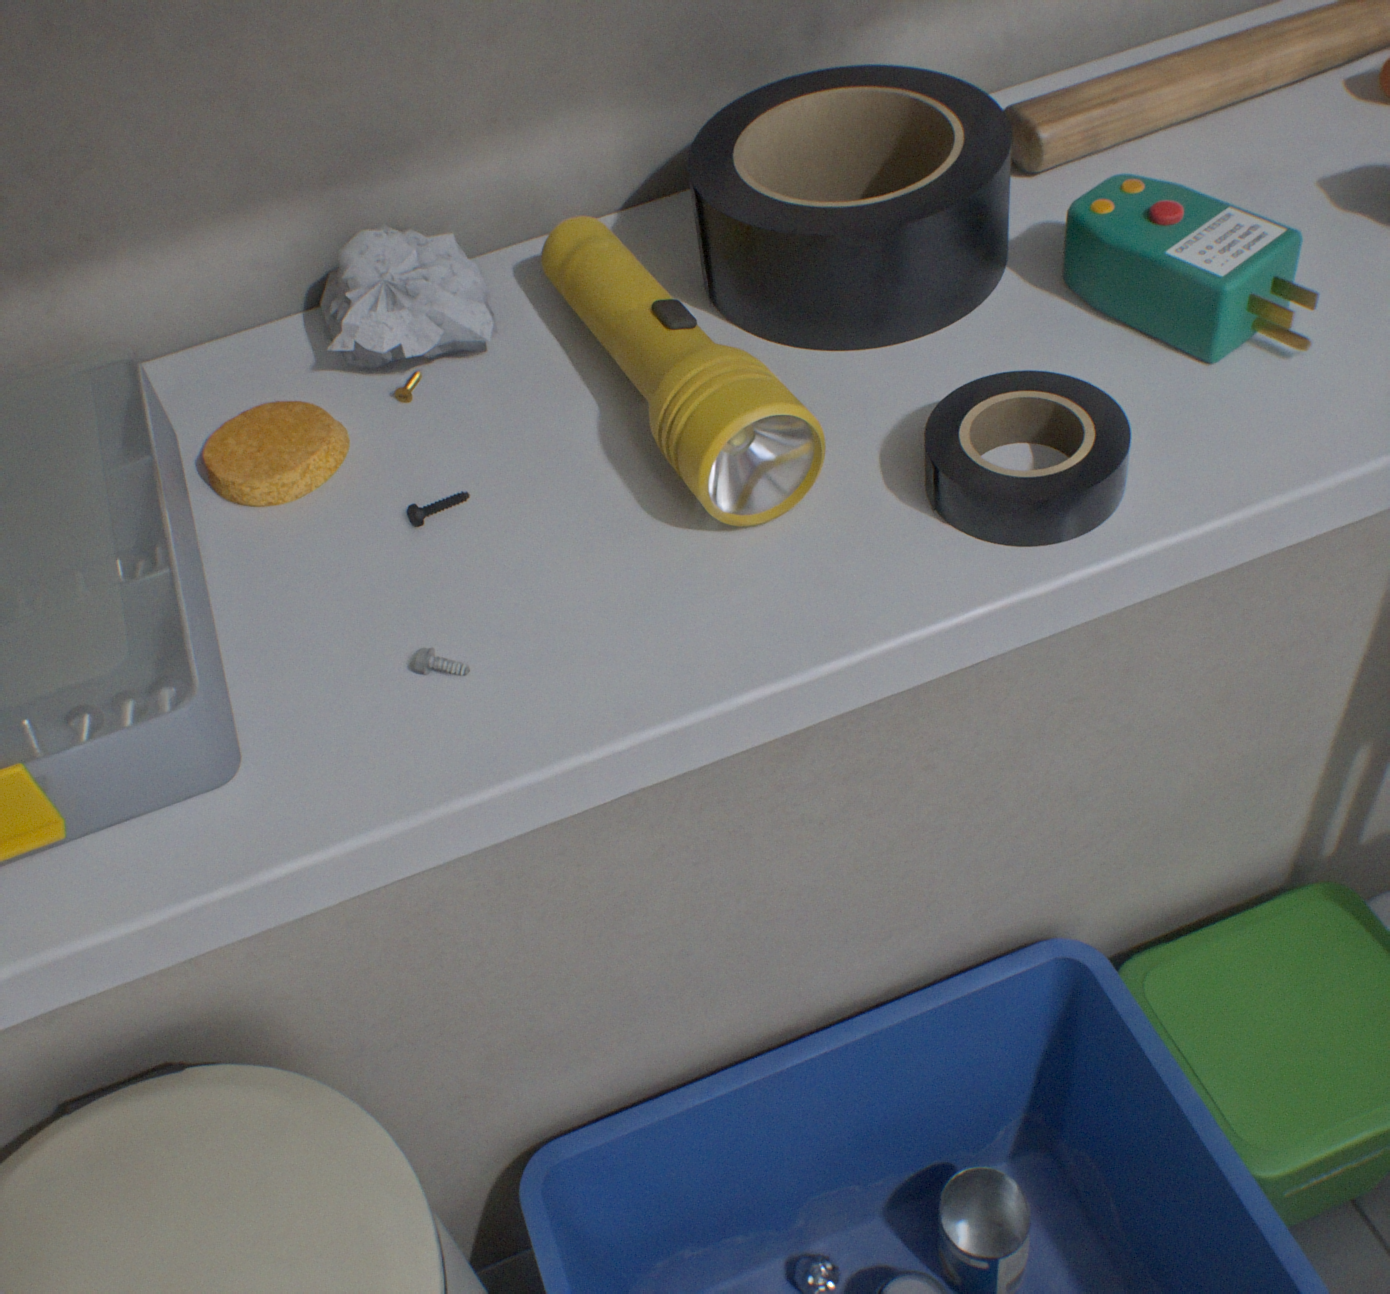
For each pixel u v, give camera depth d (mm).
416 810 414
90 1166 801
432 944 911
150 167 536
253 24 515
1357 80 601
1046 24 623
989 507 443
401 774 423
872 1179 1279
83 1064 873
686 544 471
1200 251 485
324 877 414
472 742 428
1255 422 474
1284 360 492
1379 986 1159
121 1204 777
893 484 477
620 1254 1212
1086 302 526
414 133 561
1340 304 507
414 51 540
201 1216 766
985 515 446
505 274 591
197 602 453
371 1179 784
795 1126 1177
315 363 567
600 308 520
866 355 524
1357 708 1111
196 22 508
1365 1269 1246
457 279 540
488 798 416
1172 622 951
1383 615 1034
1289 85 606
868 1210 1314
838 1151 1227
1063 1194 1318
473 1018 982
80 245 546
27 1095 874
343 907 857
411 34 536
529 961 960
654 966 1016
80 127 518
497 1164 1129
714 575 460
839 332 522
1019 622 445
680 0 562
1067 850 1105
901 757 949
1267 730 1087
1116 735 1020
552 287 580
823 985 1116
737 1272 1304
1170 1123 1080
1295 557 950
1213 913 1265
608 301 517
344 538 496
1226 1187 1023
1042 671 939
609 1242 1193
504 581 471
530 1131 1112
